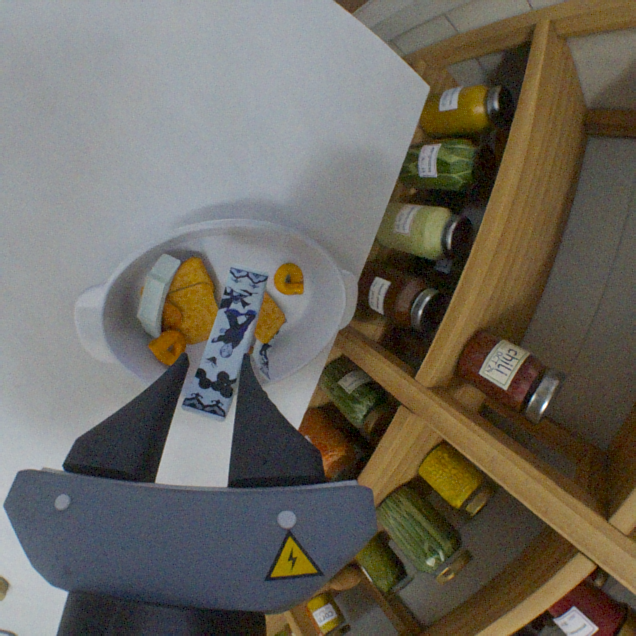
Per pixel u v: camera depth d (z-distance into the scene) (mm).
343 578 472
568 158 343
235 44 205
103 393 272
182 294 262
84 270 222
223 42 199
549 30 214
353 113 297
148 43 168
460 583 426
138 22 154
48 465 254
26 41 112
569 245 417
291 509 71
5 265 176
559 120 290
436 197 562
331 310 332
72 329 232
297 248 292
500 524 413
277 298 338
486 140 473
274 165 280
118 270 189
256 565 56
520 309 408
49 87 142
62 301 219
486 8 265
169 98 202
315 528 67
